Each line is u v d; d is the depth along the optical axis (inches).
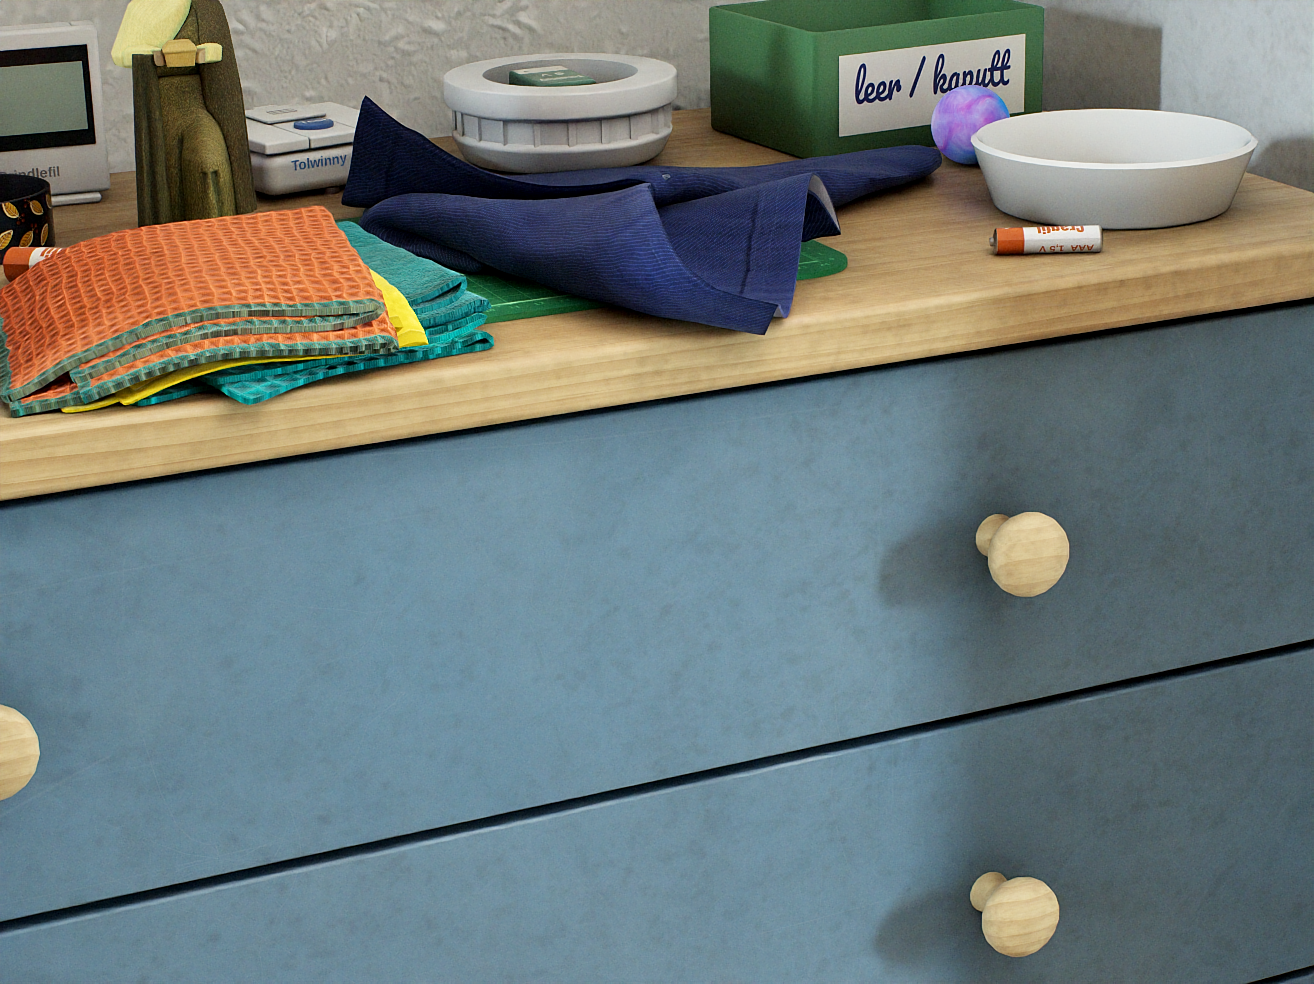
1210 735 44.95
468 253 41.01
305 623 37.43
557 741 39.67
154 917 37.74
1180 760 44.83
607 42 53.64
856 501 40.68
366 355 36.92
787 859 42.03
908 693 42.10
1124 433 42.42
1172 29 51.88
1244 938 46.59
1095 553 42.86
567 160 47.61
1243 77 50.07
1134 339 41.99
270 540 36.85
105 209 46.71
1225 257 41.94
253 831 38.00
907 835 42.89
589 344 37.88
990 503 41.73
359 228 41.20
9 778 34.88
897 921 43.30
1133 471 42.71
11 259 41.48
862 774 42.17
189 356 35.34
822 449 40.16
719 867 41.53
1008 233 42.01
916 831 42.94
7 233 42.87
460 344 37.43
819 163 46.75
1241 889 46.24
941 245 42.89
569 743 39.77
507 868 39.94
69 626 35.99
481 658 38.75
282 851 38.29
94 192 47.29
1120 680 43.83
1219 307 42.12
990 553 40.84
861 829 42.47
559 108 47.12
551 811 40.11
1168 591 43.70
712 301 37.68
